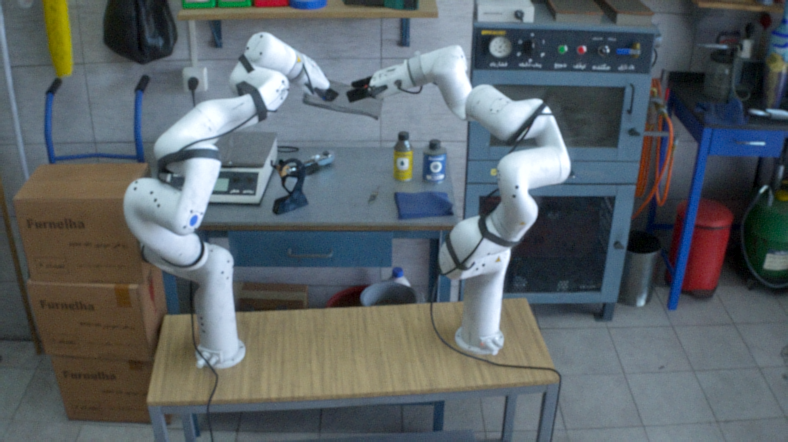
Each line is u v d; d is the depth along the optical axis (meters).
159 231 1.718
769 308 3.433
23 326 3.133
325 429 2.794
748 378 3.020
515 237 1.870
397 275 2.902
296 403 1.955
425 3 2.487
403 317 2.230
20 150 2.696
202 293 1.934
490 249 1.870
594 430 2.792
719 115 3.081
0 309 3.092
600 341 3.243
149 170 2.558
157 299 2.695
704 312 3.413
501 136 1.795
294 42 2.610
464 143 2.790
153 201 1.648
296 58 1.882
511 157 1.756
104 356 2.623
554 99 3.358
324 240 2.358
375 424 2.821
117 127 2.735
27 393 2.888
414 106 2.723
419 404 2.682
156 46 2.521
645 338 3.257
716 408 2.875
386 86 2.074
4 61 2.541
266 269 3.017
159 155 1.658
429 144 2.517
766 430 2.759
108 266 2.469
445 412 2.878
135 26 2.481
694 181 3.135
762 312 3.407
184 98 2.692
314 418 2.842
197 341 2.119
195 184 1.625
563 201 3.372
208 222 2.324
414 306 2.276
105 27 2.504
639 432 2.777
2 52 2.526
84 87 2.662
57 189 2.400
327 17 2.401
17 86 2.650
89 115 2.710
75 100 2.683
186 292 3.061
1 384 2.922
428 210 2.382
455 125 2.758
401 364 2.054
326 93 1.999
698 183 3.138
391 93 2.078
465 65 2.050
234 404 1.937
